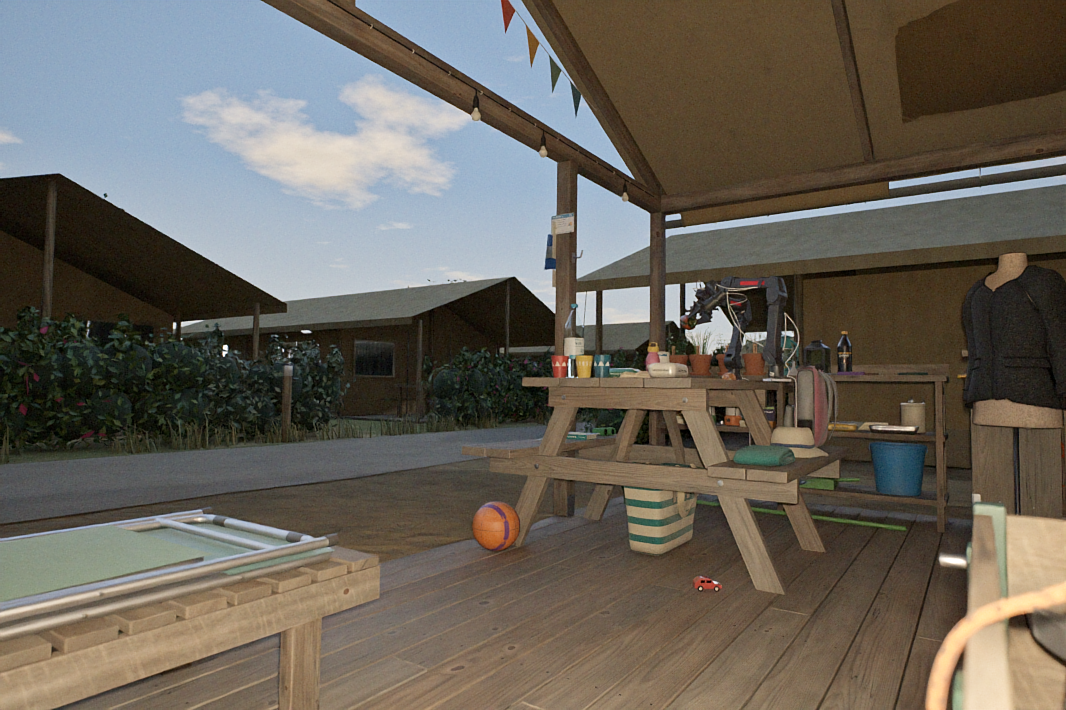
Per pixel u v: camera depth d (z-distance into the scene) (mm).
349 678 1566
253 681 1543
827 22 3322
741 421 3946
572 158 3686
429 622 1945
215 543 1416
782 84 3723
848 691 1530
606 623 1955
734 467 2169
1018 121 3585
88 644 971
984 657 335
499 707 1433
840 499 4309
